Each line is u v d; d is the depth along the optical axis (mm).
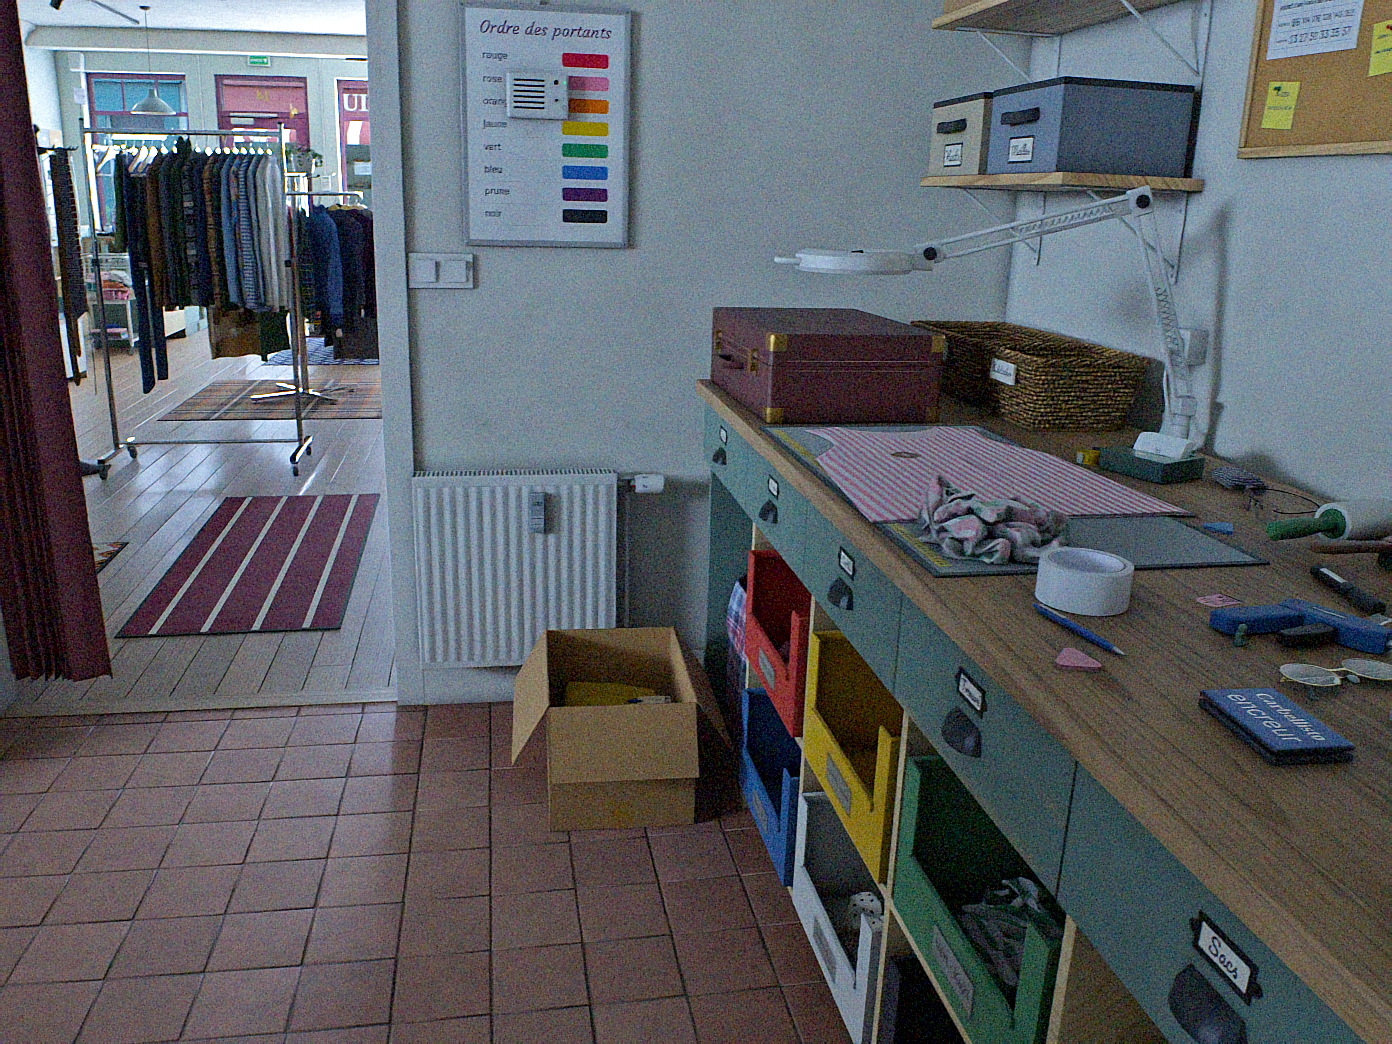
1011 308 2821
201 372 7914
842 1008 1679
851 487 1634
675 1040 1731
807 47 2574
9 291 2552
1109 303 2365
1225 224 1973
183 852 2177
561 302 2640
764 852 2251
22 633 2815
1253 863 718
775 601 2263
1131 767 842
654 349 2713
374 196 2482
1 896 2010
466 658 2742
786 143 2628
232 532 4217
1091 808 930
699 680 2483
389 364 2594
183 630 3266
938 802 1430
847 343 2097
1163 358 2176
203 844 2207
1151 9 2171
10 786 2387
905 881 1419
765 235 2682
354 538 4190
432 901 2056
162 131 4762
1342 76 1660
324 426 6195
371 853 2202
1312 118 1728
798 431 2042
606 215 2589
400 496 2688
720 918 2036
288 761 2546
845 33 2580
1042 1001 1060
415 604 2772
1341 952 629
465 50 2431
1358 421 1673
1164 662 1043
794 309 2560
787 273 2719
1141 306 2246
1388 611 1196
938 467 1773
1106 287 2375
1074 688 981
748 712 2275
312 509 4555
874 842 1519
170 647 3154
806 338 2078
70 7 9566
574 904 2065
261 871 2127
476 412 2677
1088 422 2130
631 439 2767
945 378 2509
